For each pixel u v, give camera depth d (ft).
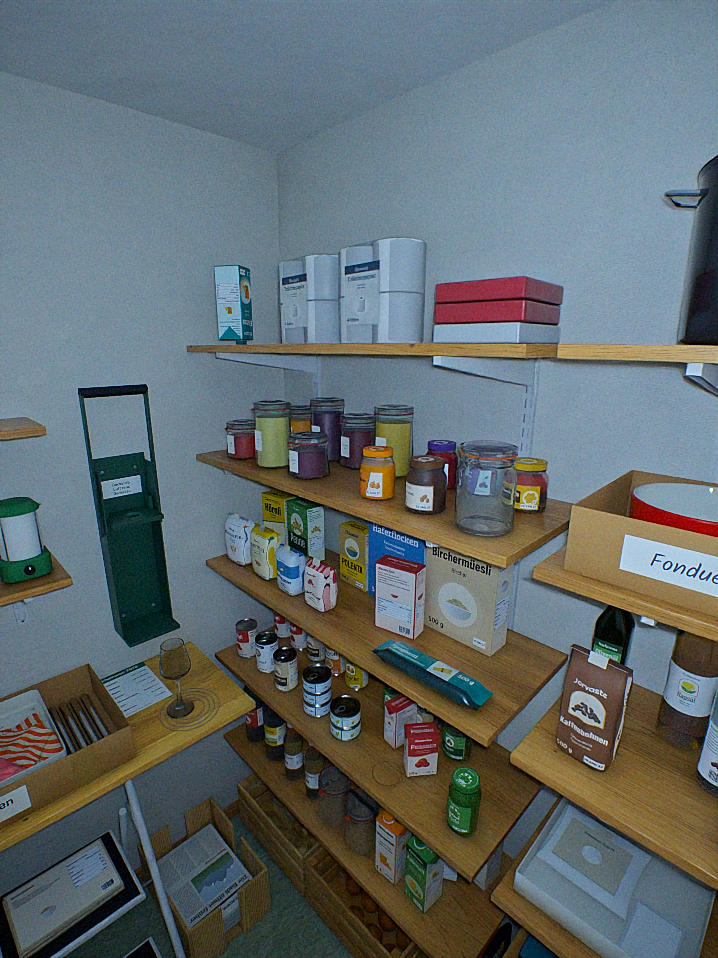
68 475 4.060
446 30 2.864
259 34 2.905
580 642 3.466
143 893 3.888
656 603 1.978
